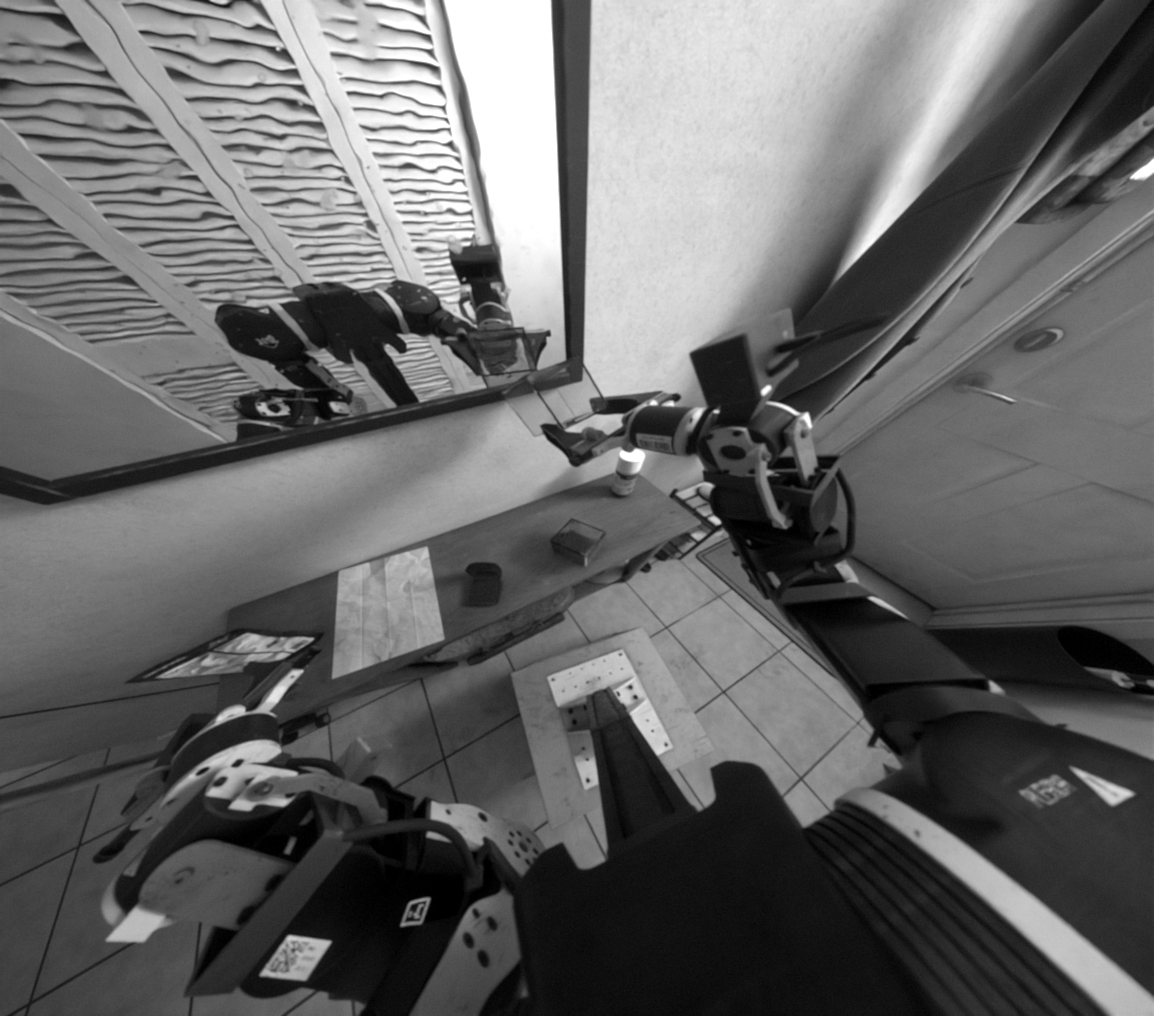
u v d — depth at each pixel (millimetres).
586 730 566
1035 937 80
